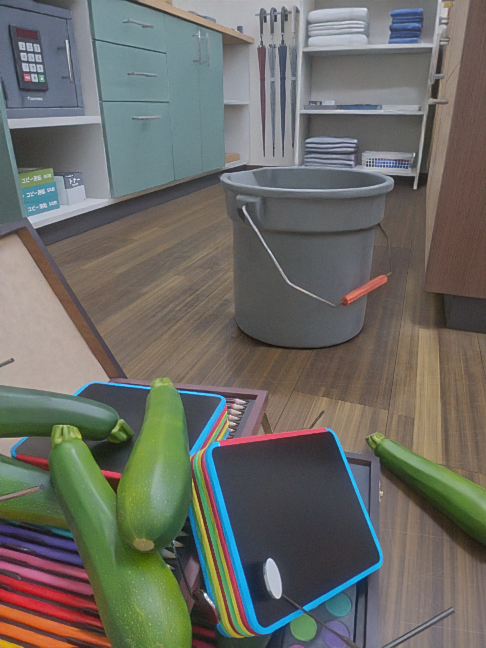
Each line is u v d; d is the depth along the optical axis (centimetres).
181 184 228.8
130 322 94.6
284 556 32.4
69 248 146.3
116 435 38.3
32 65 131.0
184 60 202.7
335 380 73.8
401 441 60.0
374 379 73.9
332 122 276.5
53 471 32.7
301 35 238.3
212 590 30.9
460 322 89.1
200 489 32.9
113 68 158.4
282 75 268.7
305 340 81.6
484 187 76.6
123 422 38.8
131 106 172.0
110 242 152.2
